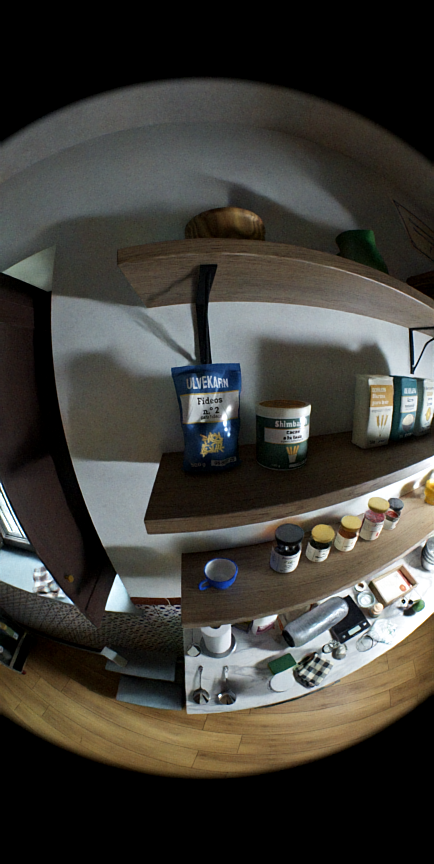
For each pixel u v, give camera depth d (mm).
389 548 425
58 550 459
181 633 761
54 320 399
